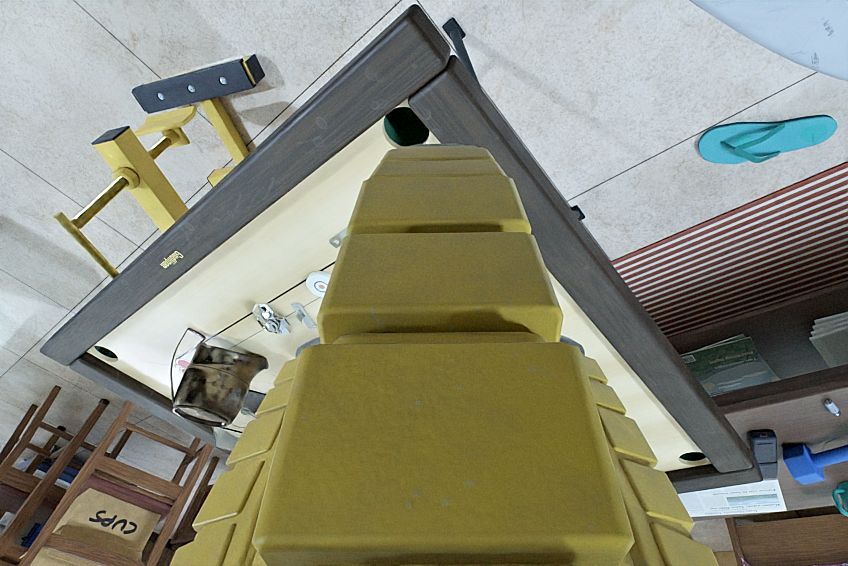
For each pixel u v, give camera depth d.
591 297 0.543
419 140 0.497
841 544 1.987
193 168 1.364
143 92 1.159
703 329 1.311
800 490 1.264
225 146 1.298
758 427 1.104
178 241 0.579
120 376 0.850
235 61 1.079
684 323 1.489
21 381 2.442
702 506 1.388
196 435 0.947
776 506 1.325
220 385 0.688
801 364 1.341
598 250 0.530
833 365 1.281
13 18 1.139
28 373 2.371
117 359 0.839
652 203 1.227
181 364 0.809
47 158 1.417
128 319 0.741
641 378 0.629
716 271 1.336
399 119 0.509
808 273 1.296
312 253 0.587
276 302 0.661
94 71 1.203
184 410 0.669
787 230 1.217
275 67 1.128
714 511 1.398
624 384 0.672
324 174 0.506
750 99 1.023
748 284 1.351
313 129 0.450
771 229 1.222
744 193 1.171
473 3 0.976
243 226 0.550
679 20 0.943
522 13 0.975
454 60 0.413
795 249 1.252
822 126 1.026
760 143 1.069
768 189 1.155
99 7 1.092
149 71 1.181
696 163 1.137
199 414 0.676
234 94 1.190
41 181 1.483
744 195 1.175
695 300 1.419
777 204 1.173
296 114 0.448
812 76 0.976
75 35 1.146
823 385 0.998
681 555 0.081
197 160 1.343
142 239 1.595
